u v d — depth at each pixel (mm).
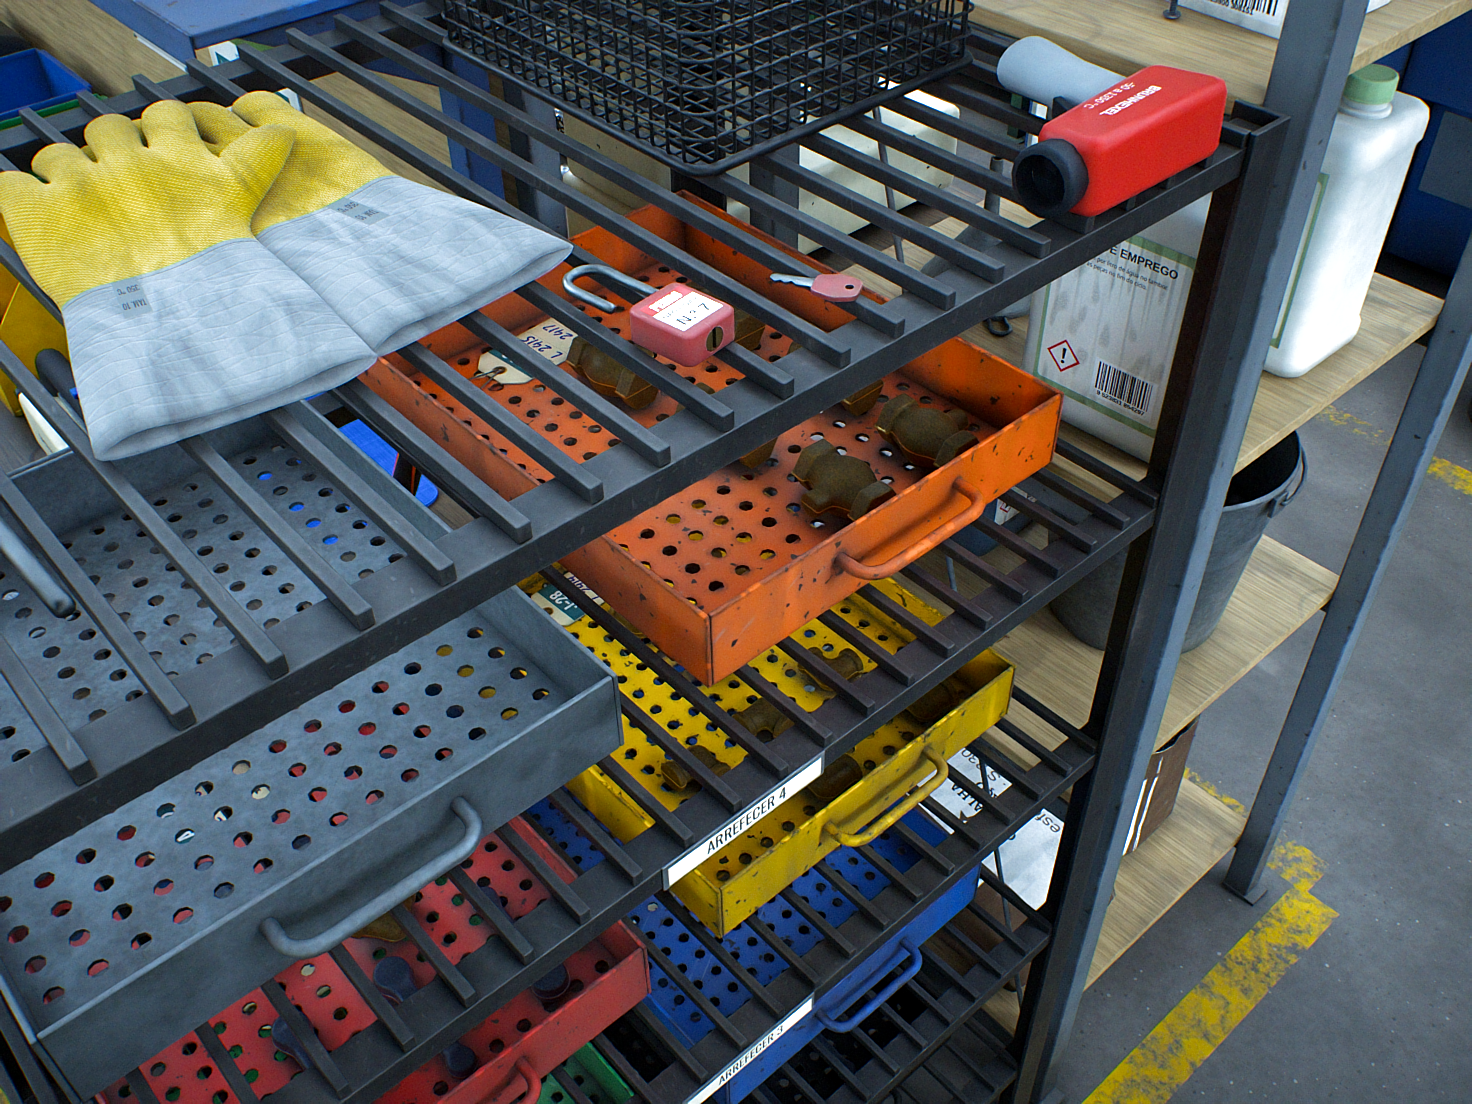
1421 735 2335
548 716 814
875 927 1151
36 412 1525
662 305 700
